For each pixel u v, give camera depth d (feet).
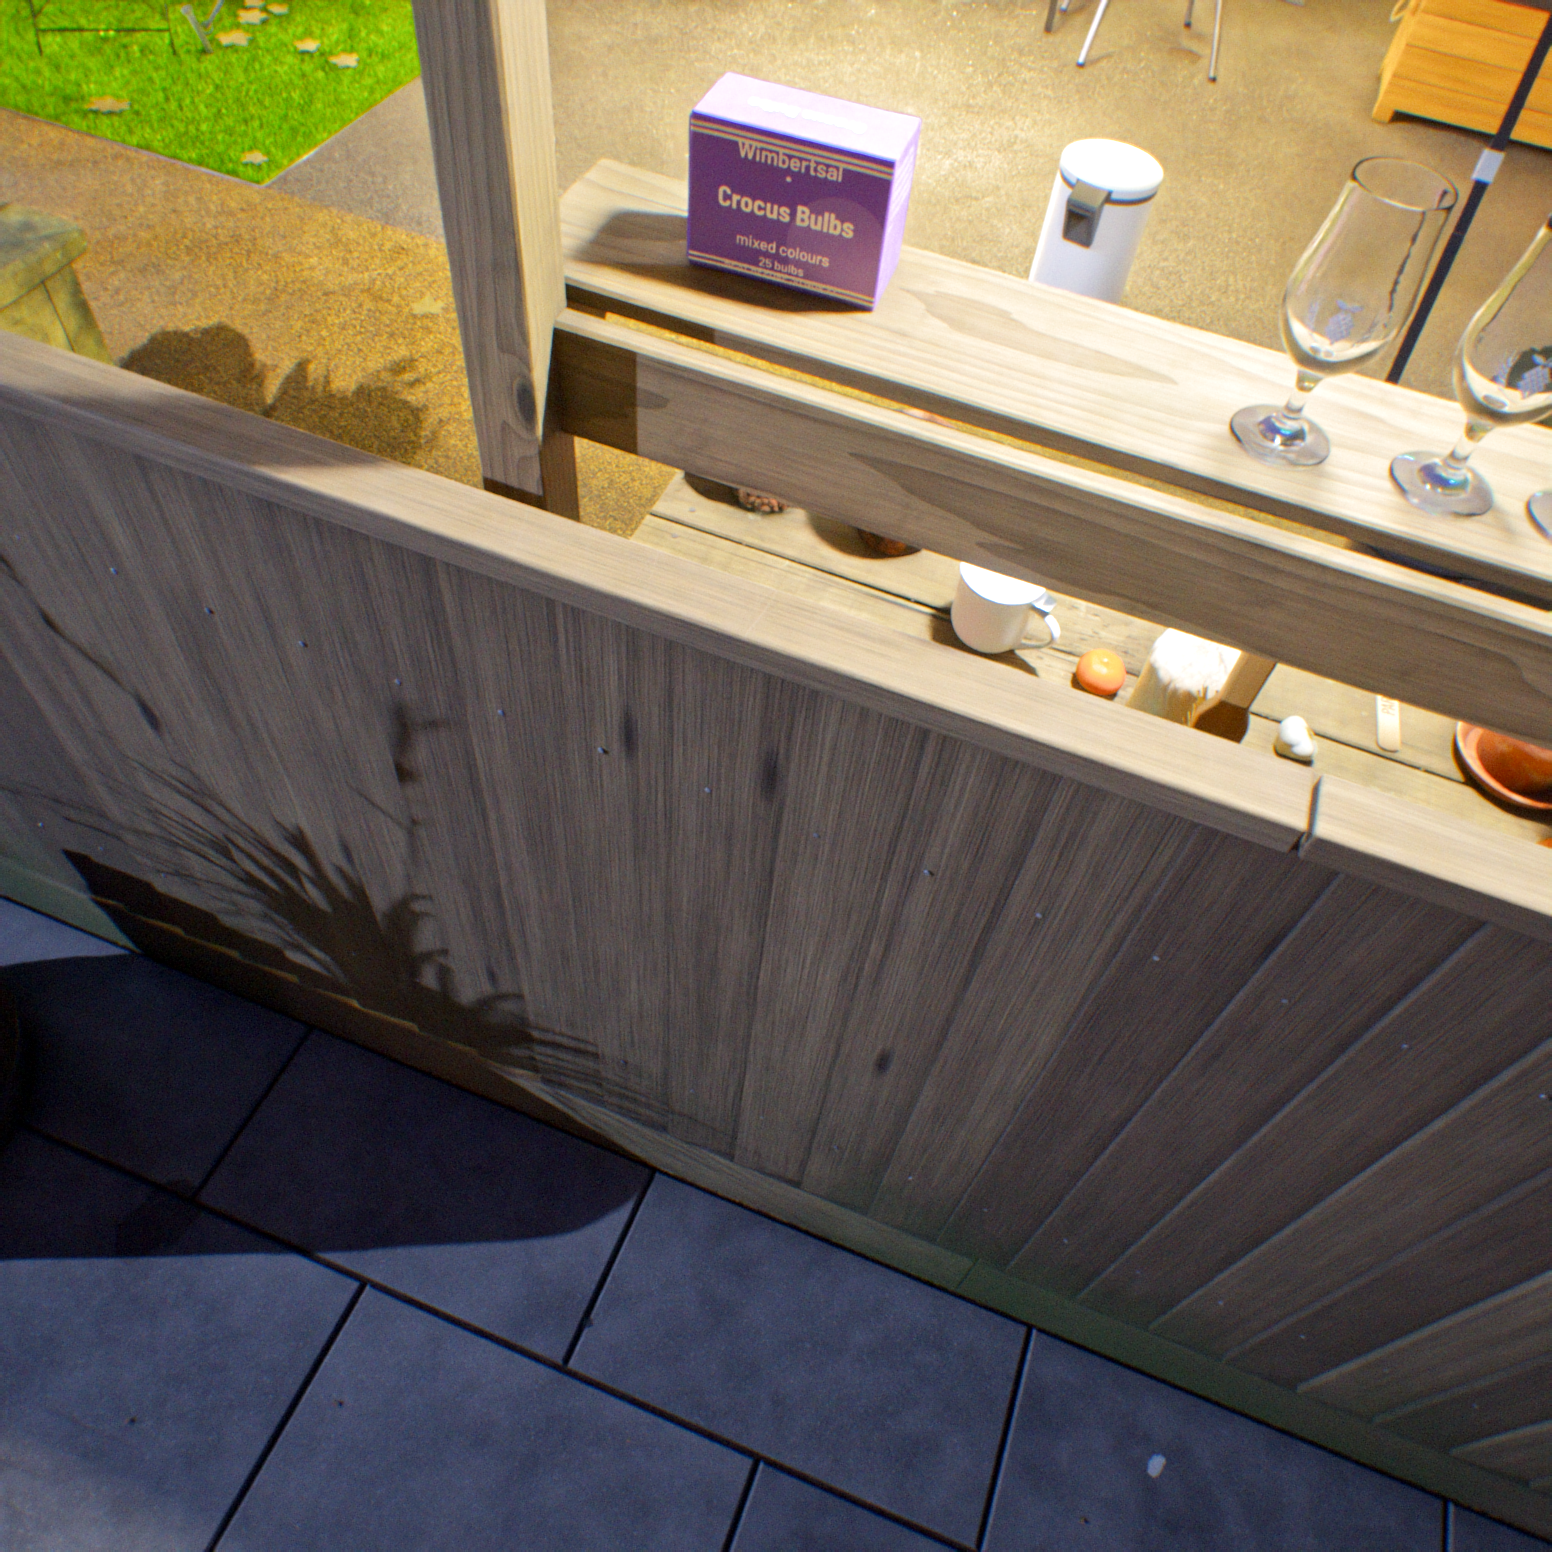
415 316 10.048
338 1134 5.871
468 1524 4.951
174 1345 5.249
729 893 3.707
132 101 11.841
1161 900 2.942
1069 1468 5.278
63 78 11.989
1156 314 11.152
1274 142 13.610
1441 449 2.764
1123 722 2.687
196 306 9.848
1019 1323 5.634
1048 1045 3.719
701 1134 5.383
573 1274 5.579
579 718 3.276
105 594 3.697
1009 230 11.845
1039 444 2.726
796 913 3.630
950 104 13.428
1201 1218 4.182
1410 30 13.538
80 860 5.676
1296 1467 5.364
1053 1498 5.202
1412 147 13.869
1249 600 2.732
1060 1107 3.952
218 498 3.115
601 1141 5.925
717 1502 5.079
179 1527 4.855
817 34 14.234
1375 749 4.277
